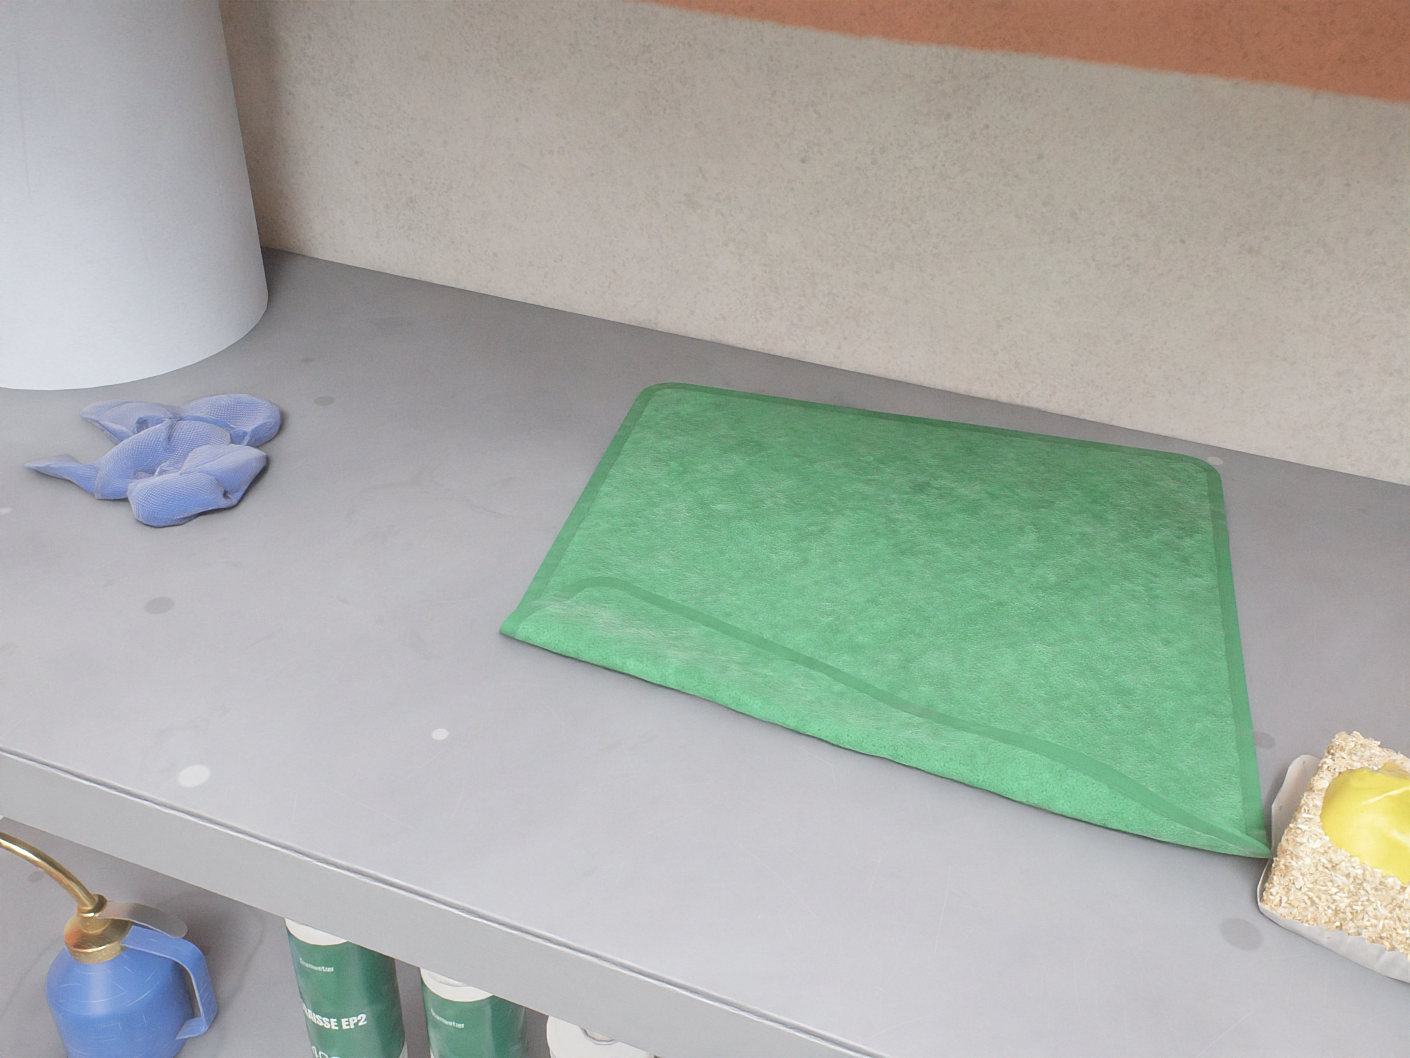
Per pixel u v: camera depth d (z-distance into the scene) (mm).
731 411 784
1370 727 588
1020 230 758
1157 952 489
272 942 1014
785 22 746
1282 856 490
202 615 626
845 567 666
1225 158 700
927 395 809
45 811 567
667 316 871
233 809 532
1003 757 547
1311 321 727
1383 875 472
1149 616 641
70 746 557
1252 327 739
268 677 593
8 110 699
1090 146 721
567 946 487
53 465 704
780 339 850
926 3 714
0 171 714
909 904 503
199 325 809
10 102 697
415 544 675
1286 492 734
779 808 539
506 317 876
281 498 704
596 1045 686
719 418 777
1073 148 725
